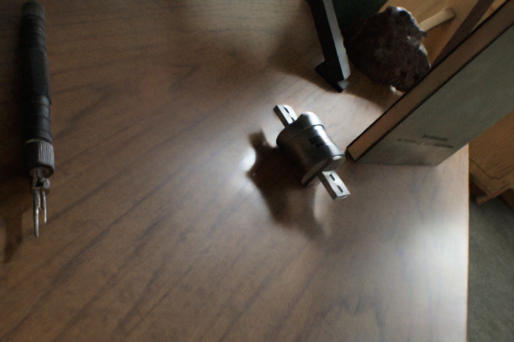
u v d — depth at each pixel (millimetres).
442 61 254
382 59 408
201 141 211
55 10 209
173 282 151
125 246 149
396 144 299
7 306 116
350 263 219
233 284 166
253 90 276
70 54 195
